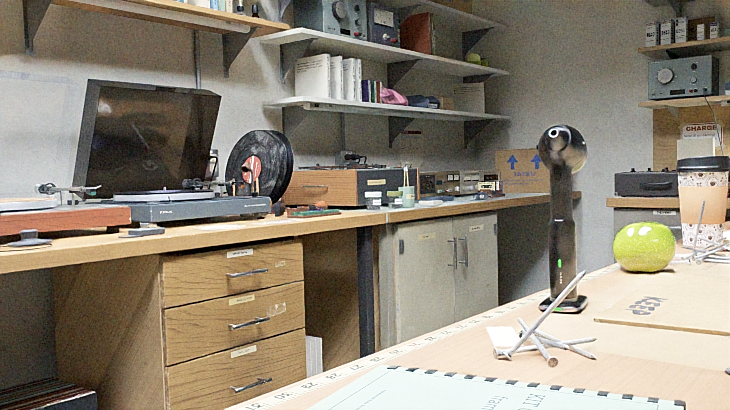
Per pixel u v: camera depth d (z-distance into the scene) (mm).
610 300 728
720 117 3234
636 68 3491
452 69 3633
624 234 904
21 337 2015
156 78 2363
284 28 2489
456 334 599
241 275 1780
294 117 2774
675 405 388
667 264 894
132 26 2287
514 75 3923
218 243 1742
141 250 1567
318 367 2249
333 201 2562
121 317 1766
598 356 519
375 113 2998
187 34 2462
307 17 2781
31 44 1982
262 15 2747
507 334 593
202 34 2515
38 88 2043
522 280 3973
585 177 3696
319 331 2666
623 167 3564
